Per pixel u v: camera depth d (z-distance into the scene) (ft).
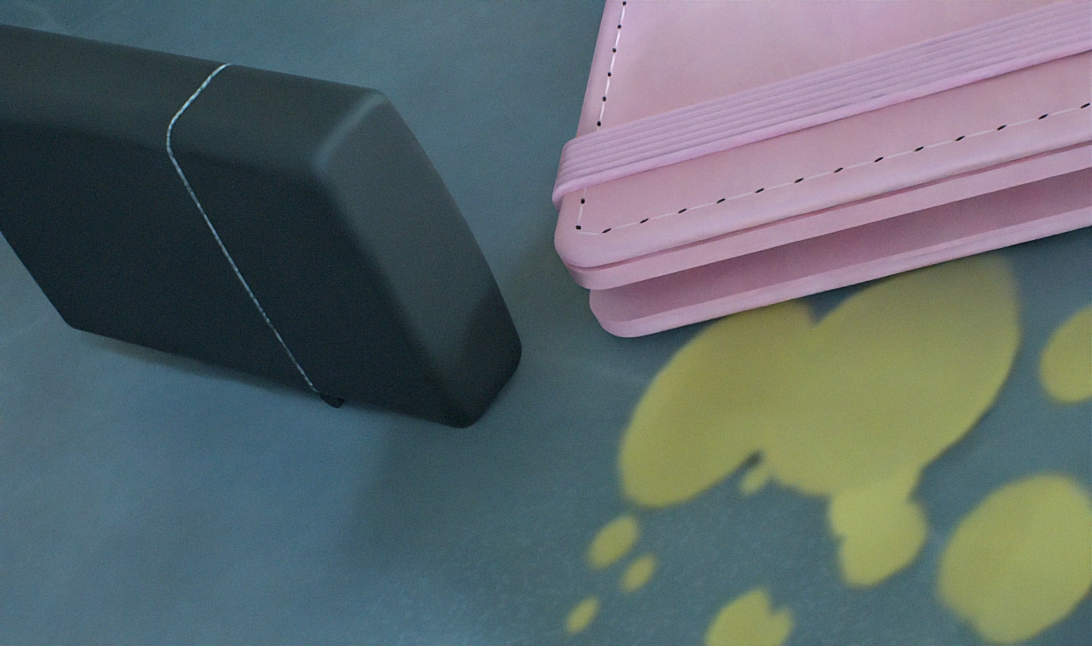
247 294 1.051
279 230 1.005
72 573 1.091
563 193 1.048
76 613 1.073
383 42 1.256
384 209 0.990
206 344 1.101
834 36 1.046
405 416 1.072
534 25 1.216
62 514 1.119
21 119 1.056
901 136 0.990
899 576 0.913
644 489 0.987
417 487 1.041
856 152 0.995
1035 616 0.876
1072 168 0.965
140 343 1.134
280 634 1.017
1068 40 0.981
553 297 1.084
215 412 1.123
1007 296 0.981
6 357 1.210
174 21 1.345
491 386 1.046
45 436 1.159
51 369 1.190
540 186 1.136
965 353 0.967
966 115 0.984
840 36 1.044
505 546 1.000
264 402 1.114
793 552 0.940
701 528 0.965
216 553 1.063
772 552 0.944
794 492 0.959
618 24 1.109
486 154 1.166
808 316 1.016
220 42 1.314
